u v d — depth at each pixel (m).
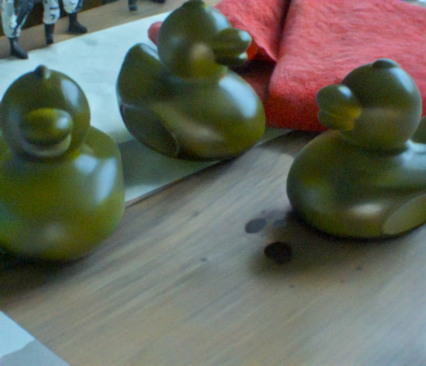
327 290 0.392
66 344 0.354
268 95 0.544
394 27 0.604
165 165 0.483
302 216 0.421
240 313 0.376
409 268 0.408
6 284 0.386
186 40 0.455
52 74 0.380
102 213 0.389
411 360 0.352
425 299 0.388
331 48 0.575
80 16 0.691
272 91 0.511
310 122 0.512
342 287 0.394
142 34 0.656
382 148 0.408
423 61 0.545
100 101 0.552
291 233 0.431
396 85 0.396
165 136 0.476
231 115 0.467
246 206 0.451
